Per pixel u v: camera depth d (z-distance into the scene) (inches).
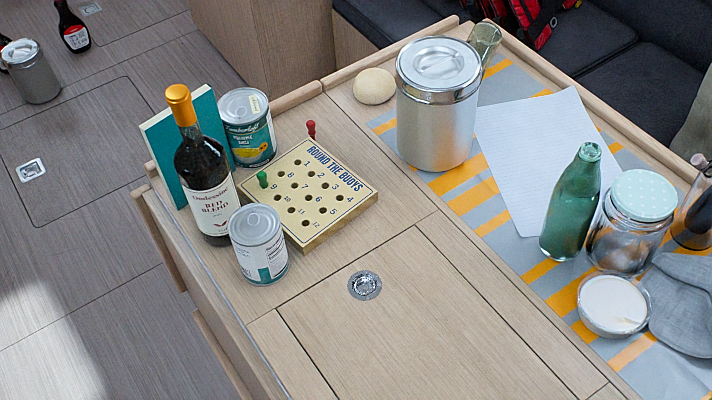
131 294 73.49
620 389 35.09
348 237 42.01
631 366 35.81
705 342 36.38
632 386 35.13
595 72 65.49
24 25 105.00
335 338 37.77
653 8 67.27
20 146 88.53
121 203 81.58
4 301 73.79
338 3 77.86
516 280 39.47
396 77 40.66
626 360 36.03
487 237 41.42
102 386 67.02
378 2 74.00
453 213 42.74
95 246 77.78
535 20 66.40
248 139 43.55
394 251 41.18
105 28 103.42
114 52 99.67
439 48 41.35
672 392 34.82
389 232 42.08
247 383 48.09
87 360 68.87
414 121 41.42
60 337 70.67
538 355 36.54
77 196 82.64
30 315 72.52
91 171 85.10
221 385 66.42
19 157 87.29
